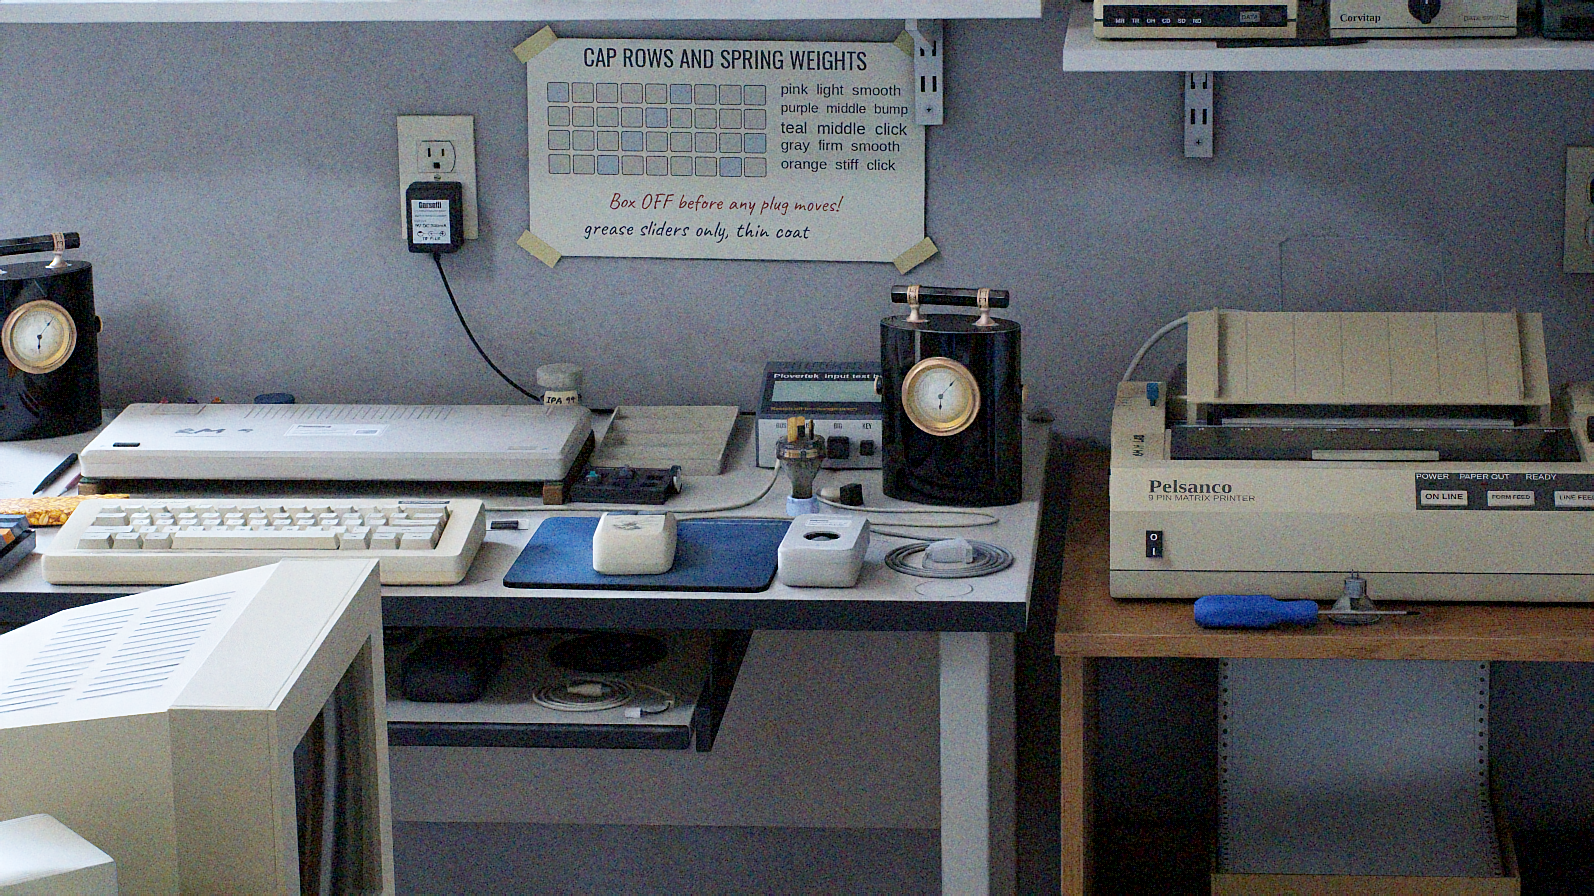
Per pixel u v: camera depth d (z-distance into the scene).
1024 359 3.722
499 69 3.699
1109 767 3.815
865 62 3.661
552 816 3.780
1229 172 3.660
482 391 3.779
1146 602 3.260
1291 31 3.314
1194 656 3.179
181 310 3.787
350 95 3.719
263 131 3.735
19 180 3.769
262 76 3.722
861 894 3.871
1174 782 3.812
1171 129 3.655
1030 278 3.702
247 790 1.915
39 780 1.941
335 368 3.787
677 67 3.678
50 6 3.464
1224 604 3.178
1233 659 3.676
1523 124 3.623
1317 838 3.555
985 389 3.365
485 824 3.889
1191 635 3.175
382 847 2.157
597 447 3.551
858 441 3.504
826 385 3.547
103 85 3.738
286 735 1.926
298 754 1.990
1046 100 3.659
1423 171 3.643
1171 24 3.324
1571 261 3.645
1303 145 3.647
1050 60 3.649
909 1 3.393
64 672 2.017
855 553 3.165
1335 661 3.668
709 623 3.161
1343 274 3.673
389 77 3.711
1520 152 3.630
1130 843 3.774
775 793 3.753
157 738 1.916
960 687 3.189
